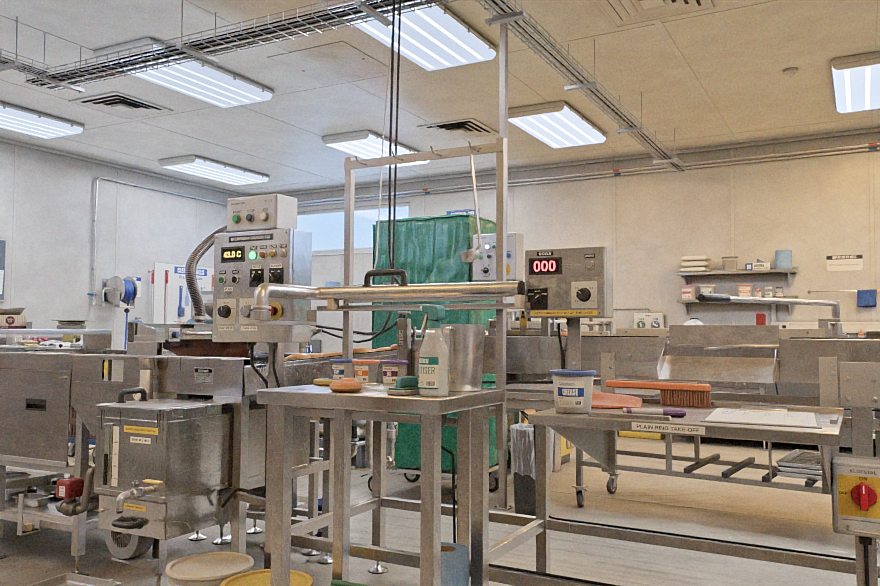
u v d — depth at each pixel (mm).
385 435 3398
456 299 2308
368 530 4051
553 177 8693
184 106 6670
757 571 3421
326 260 10336
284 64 5585
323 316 6894
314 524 2961
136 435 2700
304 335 2589
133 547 2987
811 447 7221
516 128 7291
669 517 4395
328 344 6853
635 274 8312
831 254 7419
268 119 7044
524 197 8981
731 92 6206
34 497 3683
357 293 2463
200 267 10111
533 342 2322
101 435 2786
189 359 3014
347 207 2562
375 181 9874
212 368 2951
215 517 2836
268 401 2168
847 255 7351
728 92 6206
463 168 9064
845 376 1916
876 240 7247
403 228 4904
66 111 6873
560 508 4589
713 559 3591
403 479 5457
